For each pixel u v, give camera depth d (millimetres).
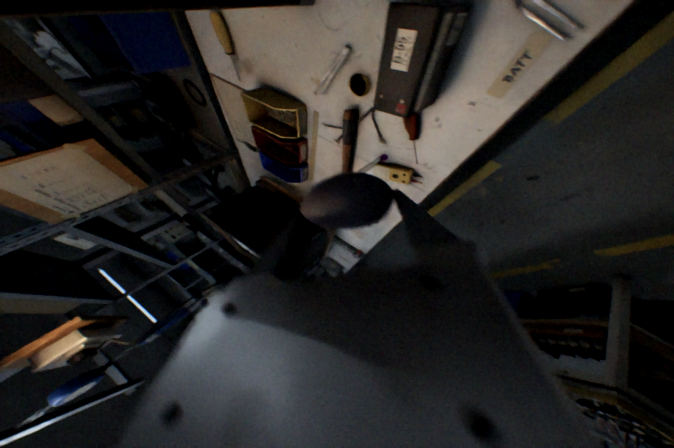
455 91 370
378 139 538
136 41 591
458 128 412
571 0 242
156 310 2866
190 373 85
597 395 926
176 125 1022
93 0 228
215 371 82
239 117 828
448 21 268
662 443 950
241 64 614
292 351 79
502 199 1316
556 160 1013
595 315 1585
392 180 585
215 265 4040
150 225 1608
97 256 1459
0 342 1182
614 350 981
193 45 670
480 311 69
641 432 877
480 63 325
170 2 266
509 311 66
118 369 1134
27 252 1146
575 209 1125
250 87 666
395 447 51
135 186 851
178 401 78
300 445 57
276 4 348
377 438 53
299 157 739
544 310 1749
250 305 105
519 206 1288
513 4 267
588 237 1195
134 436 73
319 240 1008
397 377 62
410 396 58
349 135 544
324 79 477
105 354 1165
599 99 799
